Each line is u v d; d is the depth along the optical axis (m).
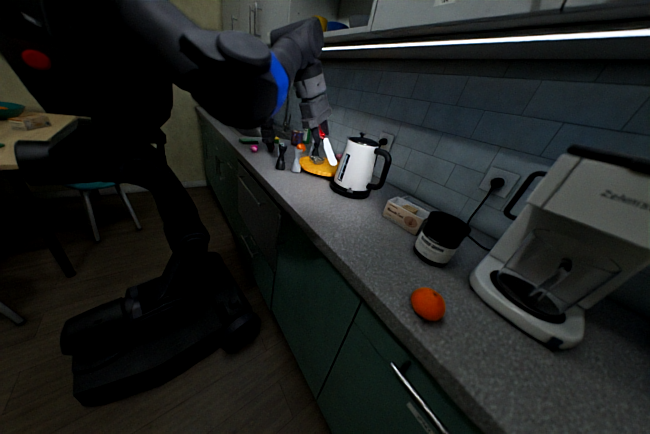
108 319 0.759
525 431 0.263
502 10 0.405
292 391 0.936
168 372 0.855
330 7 1.081
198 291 1.099
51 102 0.425
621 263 0.387
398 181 0.998
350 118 1.190
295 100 1.633
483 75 0.684
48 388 0.804
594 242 0.408
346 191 0.746
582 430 0.275
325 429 0.850
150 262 1.387
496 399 0.288
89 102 0.450
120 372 0.763
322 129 0.655
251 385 0.928
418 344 0.345
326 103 0.589
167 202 0.685
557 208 0.338
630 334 0.445
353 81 1.132
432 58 0.791
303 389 0.950
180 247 0.774
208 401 0.857
